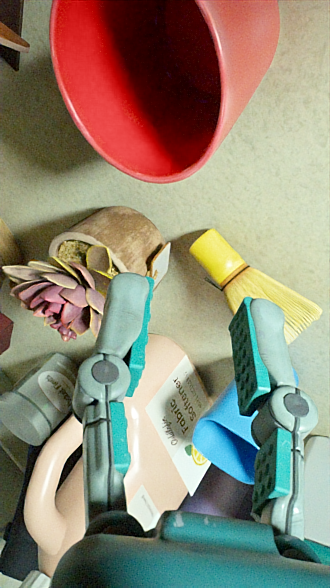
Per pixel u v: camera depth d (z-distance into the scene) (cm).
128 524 10.0
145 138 30.8
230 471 43.5
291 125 32.7
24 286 41.0
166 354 51.6
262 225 38.4
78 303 37.5
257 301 15.2
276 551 9.5
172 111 32.5
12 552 67.5
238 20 23.8
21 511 70.0
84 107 29.4
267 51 28.0
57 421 66.0
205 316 48.4
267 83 32.0
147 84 32.4
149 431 48.1
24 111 45.2
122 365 12.4
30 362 77.1
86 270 37.0
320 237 36.4
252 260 41.0
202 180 38.9
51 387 65.4
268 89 32.2
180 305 49.5
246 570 8.8
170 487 50.4
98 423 11.4
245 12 24.7
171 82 33.4
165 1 31.6
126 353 13.0
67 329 42.3
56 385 65.8
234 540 9.4
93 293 39.3
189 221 42.2
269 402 13.0
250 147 35.1
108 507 10.6
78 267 35.7
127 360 13.5
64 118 43.0
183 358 51.7
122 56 30.8
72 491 46.9
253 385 13.4
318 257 37.5
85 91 29.3
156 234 42.7
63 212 50.7
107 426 11.3
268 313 14.9
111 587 8.1
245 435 39.0
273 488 11.4
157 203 42.9
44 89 42.4
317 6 28.3
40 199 51.5
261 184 36.4
